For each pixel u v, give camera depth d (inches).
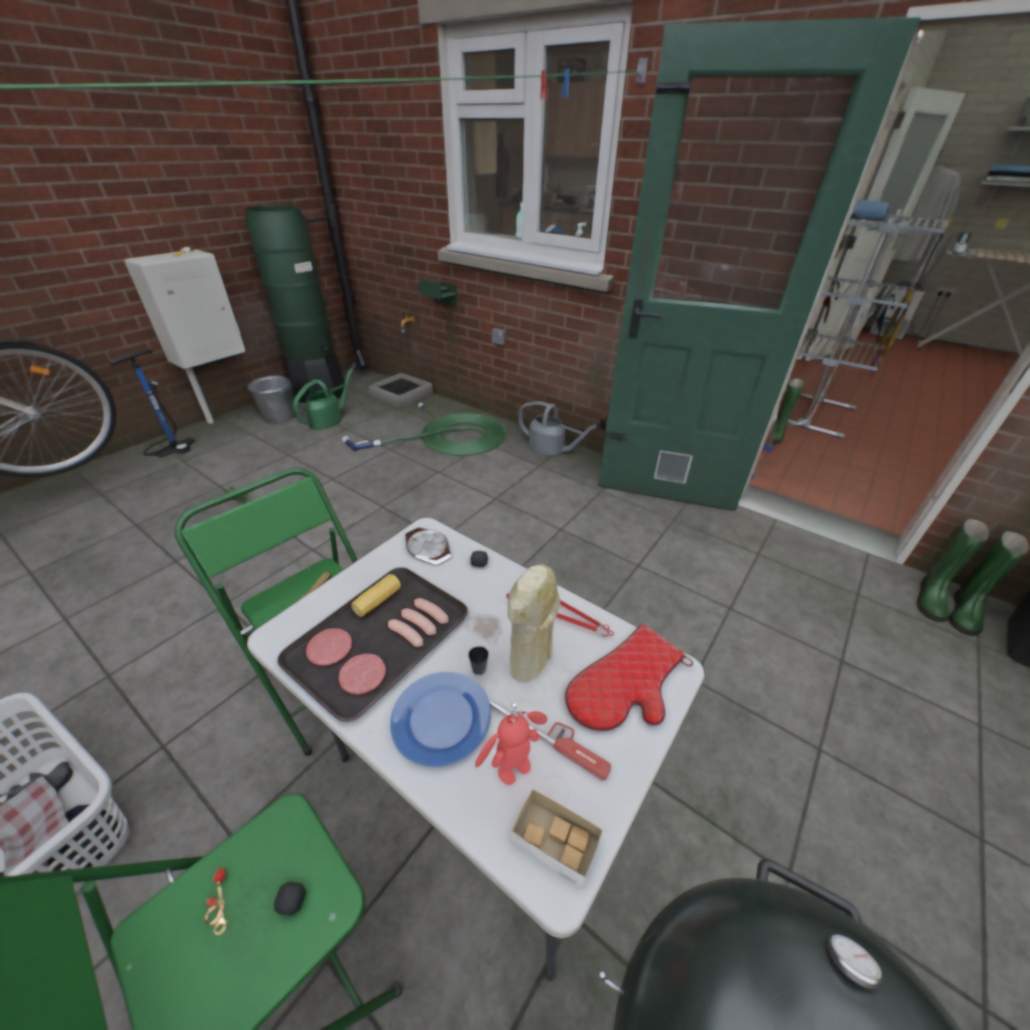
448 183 113.98
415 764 35.62
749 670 75.17
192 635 78.60
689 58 67.29
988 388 164.02
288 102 123.87
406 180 120.24
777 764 63.90
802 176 75.53
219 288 119.62
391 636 44.50
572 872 29.13
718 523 103.80
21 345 91.06
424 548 53.87
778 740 66.46
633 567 92.76
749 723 68.33
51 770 60.63
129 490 109.69
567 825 31.80
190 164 112.82
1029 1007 46.27
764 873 32.49
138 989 33.63
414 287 136.29
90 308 108.33
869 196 149.54
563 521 103.49
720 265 88.25
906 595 88.21
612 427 103.68
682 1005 23.67
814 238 75.00
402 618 46.17
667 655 42.22
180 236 116.46
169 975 34.21
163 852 54.99
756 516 106.00
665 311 87.23
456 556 53.25
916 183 158.80
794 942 24.90
